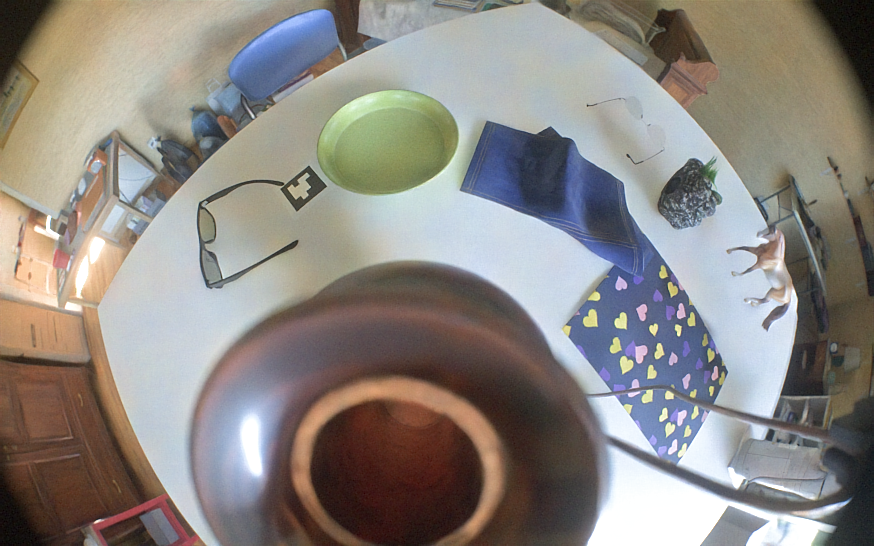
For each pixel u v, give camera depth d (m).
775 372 0.287
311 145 0.375
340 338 0.066
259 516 0.058
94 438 0.715
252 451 0.065
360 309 0.061
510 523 0.067
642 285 0.329
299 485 0.077
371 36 1.260
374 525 0.085
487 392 0.070
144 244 0.339
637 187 0.369
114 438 0.939
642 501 0.255
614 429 0.286
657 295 0.326
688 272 0.337
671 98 0.447
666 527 0.234
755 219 0.376
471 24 0.468
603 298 0.325
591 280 0.332
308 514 0.074
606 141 0.389
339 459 0.111
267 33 0.559
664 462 0.071
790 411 0.684
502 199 0.352
